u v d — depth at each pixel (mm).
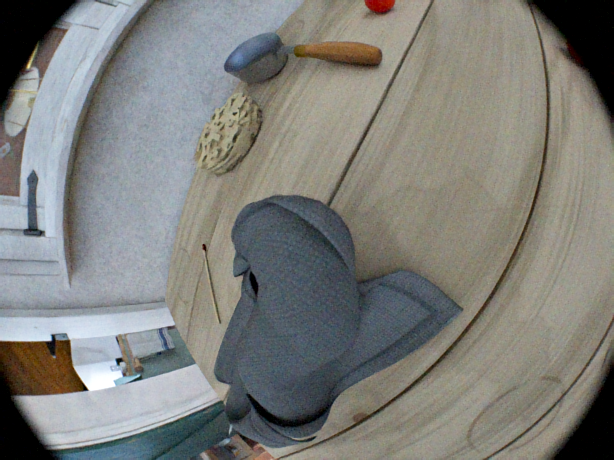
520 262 59
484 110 65
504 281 64
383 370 97
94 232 171
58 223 104
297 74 147
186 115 200
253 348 72
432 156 88
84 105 79
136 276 257
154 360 1062
